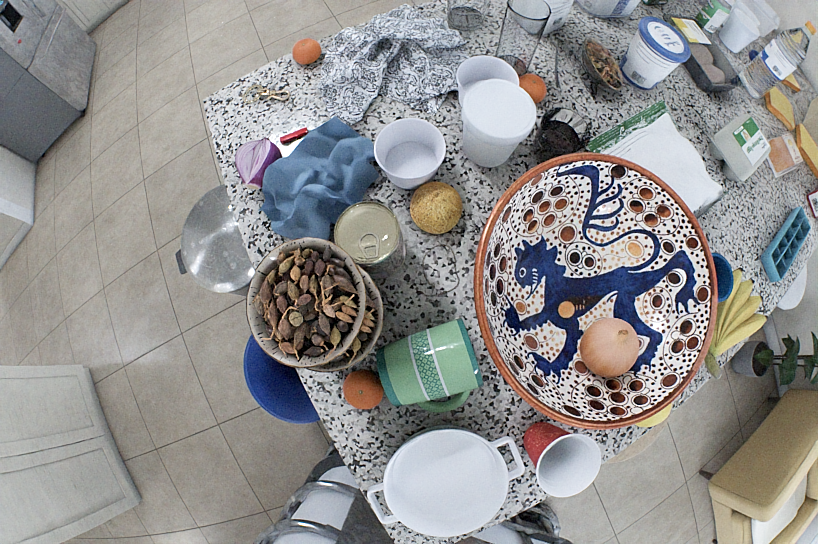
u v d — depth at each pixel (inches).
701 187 16.94
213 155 59.88
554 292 17.62
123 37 69.75
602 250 17.65
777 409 41.90
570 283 17.78
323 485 30.07
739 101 20.98
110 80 66.16
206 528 47.14
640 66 18.67
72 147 62.62
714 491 39.38
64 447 34.34
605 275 17.64
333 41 21.38
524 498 16.33
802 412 34.46
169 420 51.04
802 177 19.74
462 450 16.64
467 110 15.79
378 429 17.21
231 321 54.24
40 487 23.61
